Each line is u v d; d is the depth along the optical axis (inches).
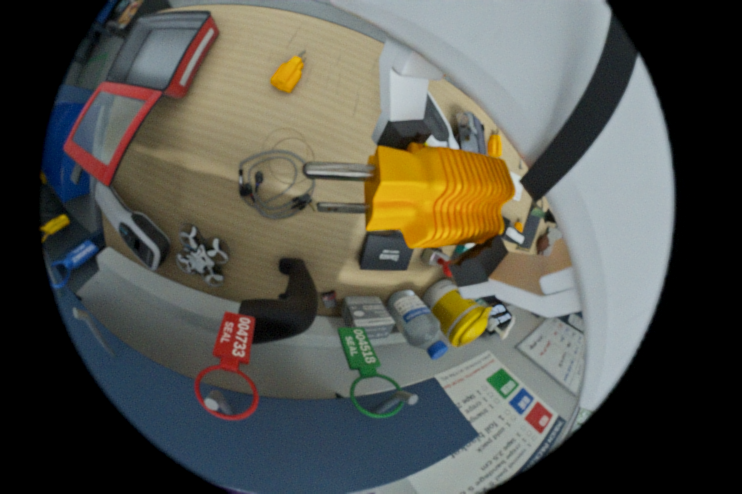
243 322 4.13
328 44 10.27
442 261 14.55
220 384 5.89
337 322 14.27
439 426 2.37
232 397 2.21
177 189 9.40
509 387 8.03
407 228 2.57
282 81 9.05
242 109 9.82
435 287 16.89
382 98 2.62
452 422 2.43
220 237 11.01
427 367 12.09
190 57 6.39
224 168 10.28
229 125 9.80
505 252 2.13
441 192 1.97
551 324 17.68
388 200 2.27
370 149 12.74
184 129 8.78
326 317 14.49
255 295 12.56
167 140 8.45
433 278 17.31
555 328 16.23
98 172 3.10
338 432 2.20
